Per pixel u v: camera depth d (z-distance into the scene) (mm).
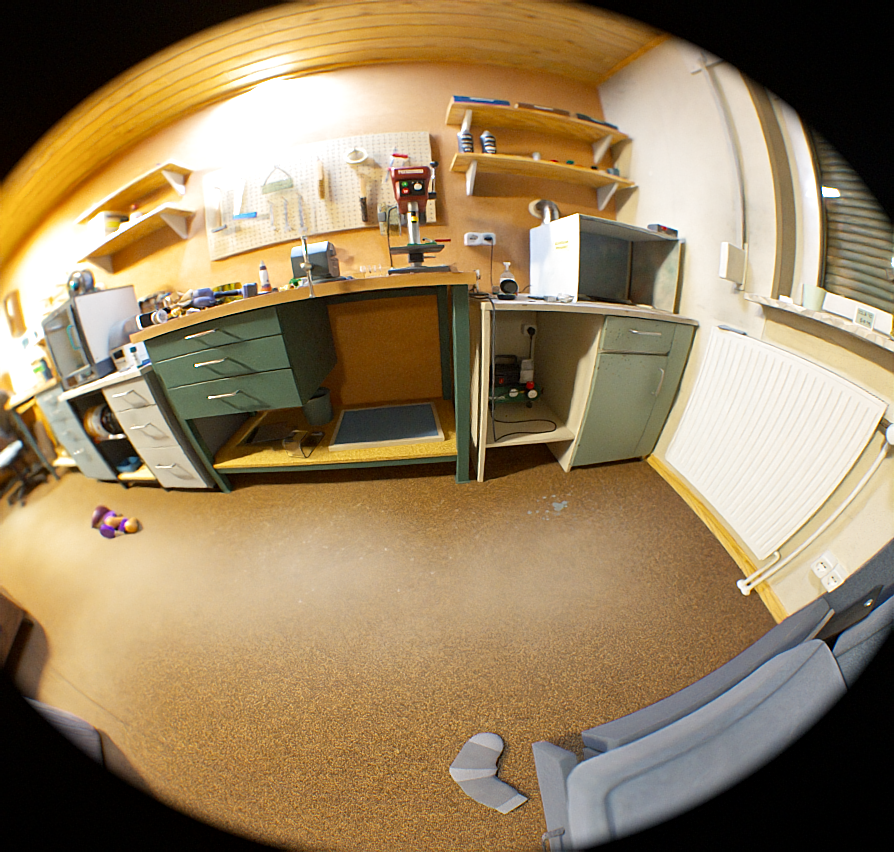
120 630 425
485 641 585
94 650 297
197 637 513
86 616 400
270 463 1072
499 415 1278
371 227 1034
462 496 1116
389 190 911
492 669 506
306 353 952
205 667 428
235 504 1085
